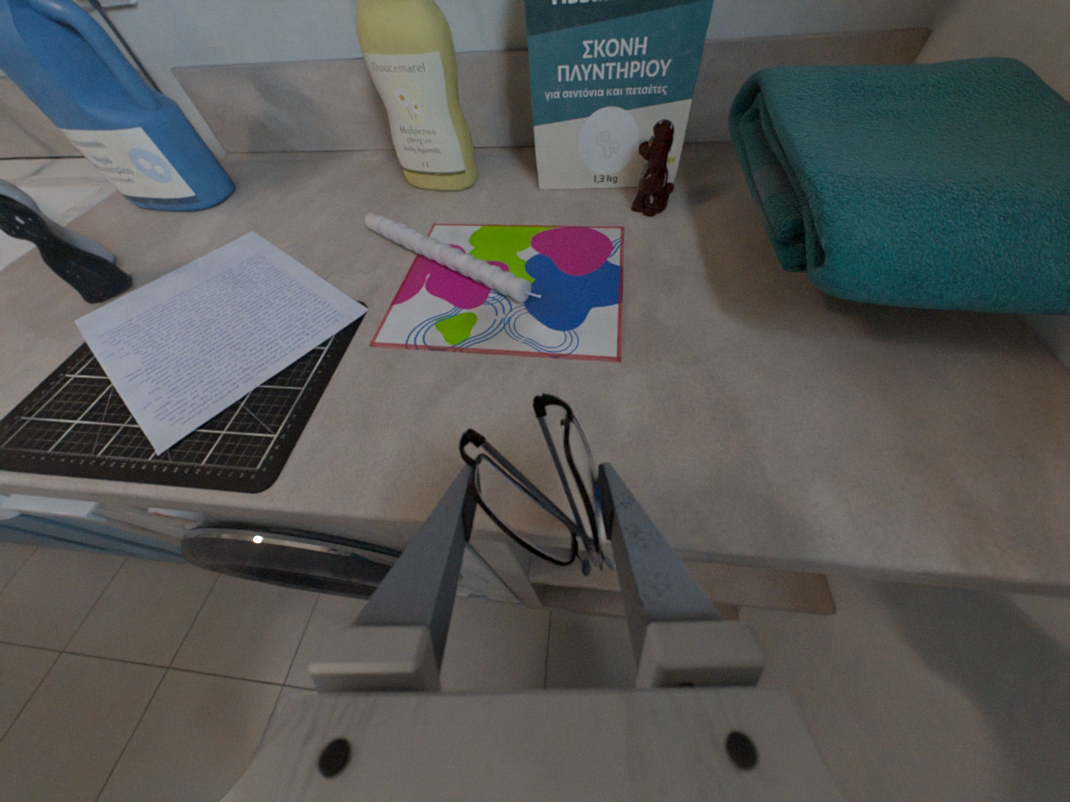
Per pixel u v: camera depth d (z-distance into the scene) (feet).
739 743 0.260
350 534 1.654
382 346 1.231
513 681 3.077
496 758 0.257
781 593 1.954
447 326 1.259
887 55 1.587
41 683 3.277
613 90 1.423
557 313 1.261
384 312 1.335
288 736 0.268
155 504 1.043
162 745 2.986
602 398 1.068
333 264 1.521
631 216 1.583
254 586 3.621
